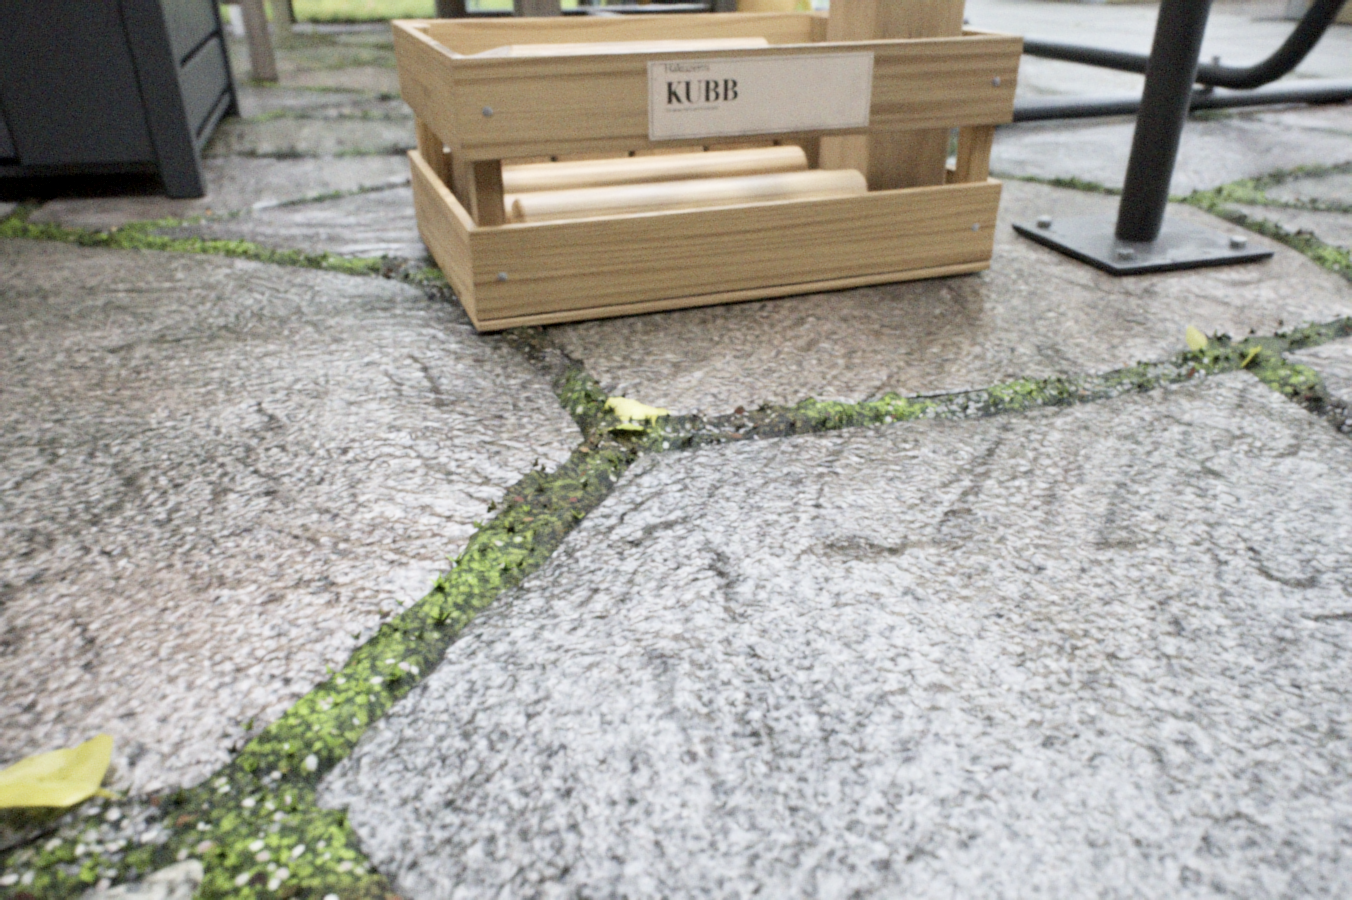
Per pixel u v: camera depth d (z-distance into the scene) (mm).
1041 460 615
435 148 1012
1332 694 426
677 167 928
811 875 344
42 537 535
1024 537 537
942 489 583
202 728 407
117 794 376
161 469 601
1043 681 432
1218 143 1510
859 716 413
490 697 423
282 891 334
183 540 531
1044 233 1032
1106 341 787
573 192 808
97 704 419
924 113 853
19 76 1114
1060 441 638
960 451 625
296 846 355
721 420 659
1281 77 1607
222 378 724
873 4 852
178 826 361
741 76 783
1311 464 609
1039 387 700
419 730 406
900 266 908
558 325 820
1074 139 1549
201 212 1154
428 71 813
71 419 662
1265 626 468
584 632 463
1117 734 404
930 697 423
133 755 394
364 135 1600
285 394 699
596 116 757
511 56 719
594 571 507
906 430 652
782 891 338
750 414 663
